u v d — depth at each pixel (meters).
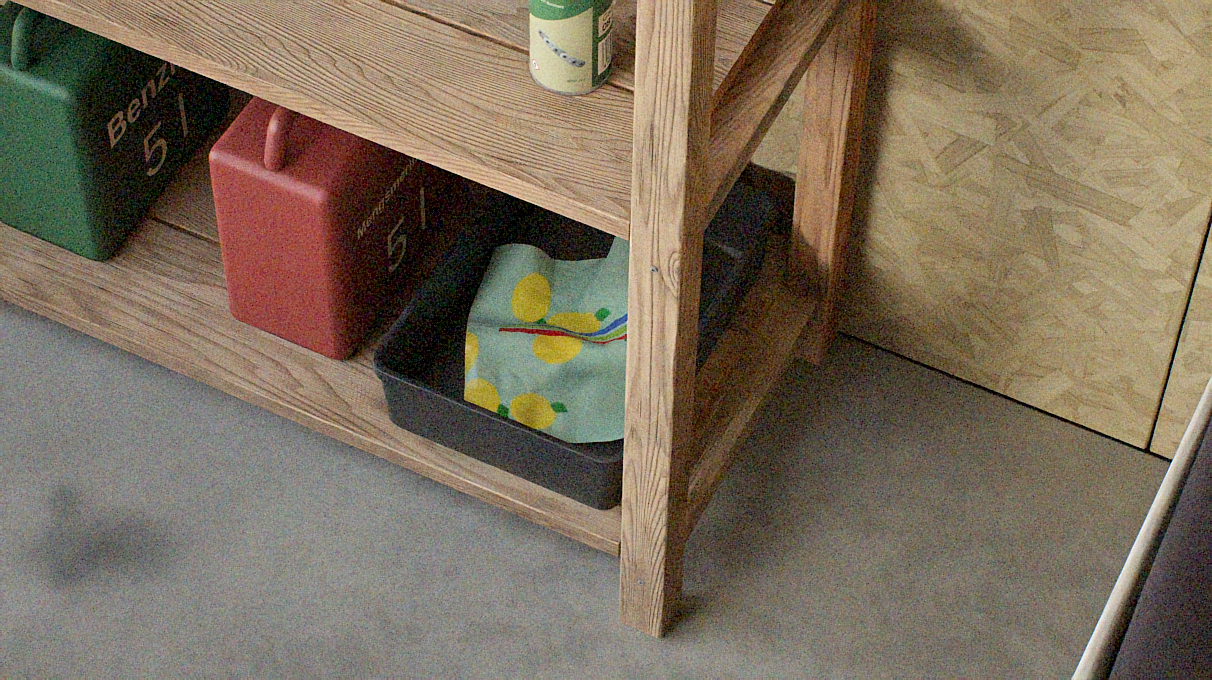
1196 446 1.618
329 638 2.545
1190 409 2.619
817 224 2.595
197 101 2.701
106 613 2.557
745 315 2.634
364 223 2.491
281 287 2.532
